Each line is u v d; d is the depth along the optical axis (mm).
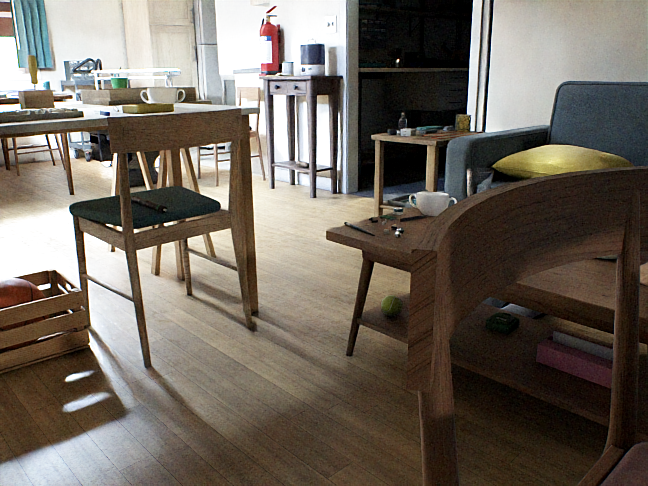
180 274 2462
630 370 667
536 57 2925
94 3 6039
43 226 3391
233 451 1344
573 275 1276
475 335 1611
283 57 4378
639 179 626
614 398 686
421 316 361
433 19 5613
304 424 1446
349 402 1541
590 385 1343
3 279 1782
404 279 2447
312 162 3959
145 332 1715
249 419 1470
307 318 2073
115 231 1696
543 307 1267
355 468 1281
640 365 1428
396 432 1408
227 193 4246
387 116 5438
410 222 1743
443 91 4843
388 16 5160
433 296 355
